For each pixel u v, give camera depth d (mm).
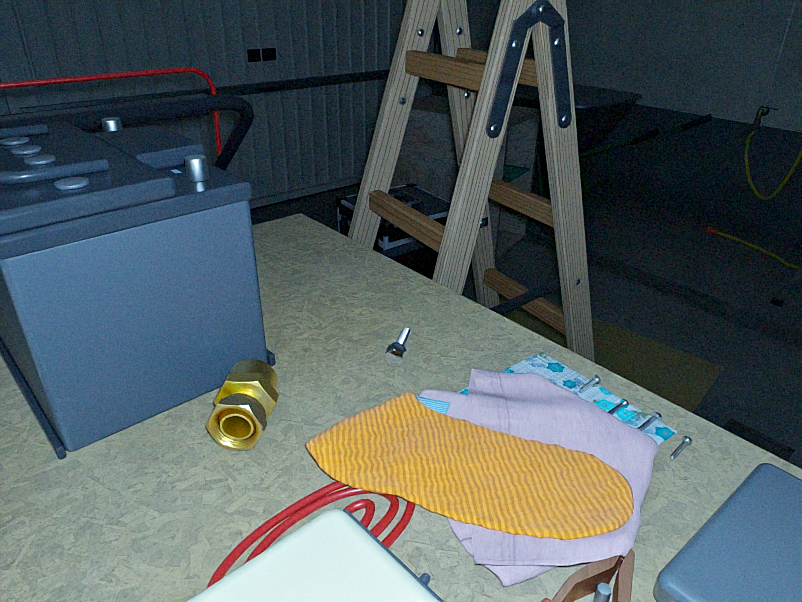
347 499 401
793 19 2622
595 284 2544
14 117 688
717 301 2424
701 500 404
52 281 378
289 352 557
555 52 947
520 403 472
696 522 387
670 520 389
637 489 390
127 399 447
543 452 424
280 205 3360
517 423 455
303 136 3343
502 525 370
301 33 3096
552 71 964
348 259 742
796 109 2741
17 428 458
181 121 2859
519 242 2937
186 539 370
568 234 1137
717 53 2923
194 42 2761
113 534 372
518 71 928
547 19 908
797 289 2531
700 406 1820
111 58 2559
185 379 476
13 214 348
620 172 3525
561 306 2359
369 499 386
